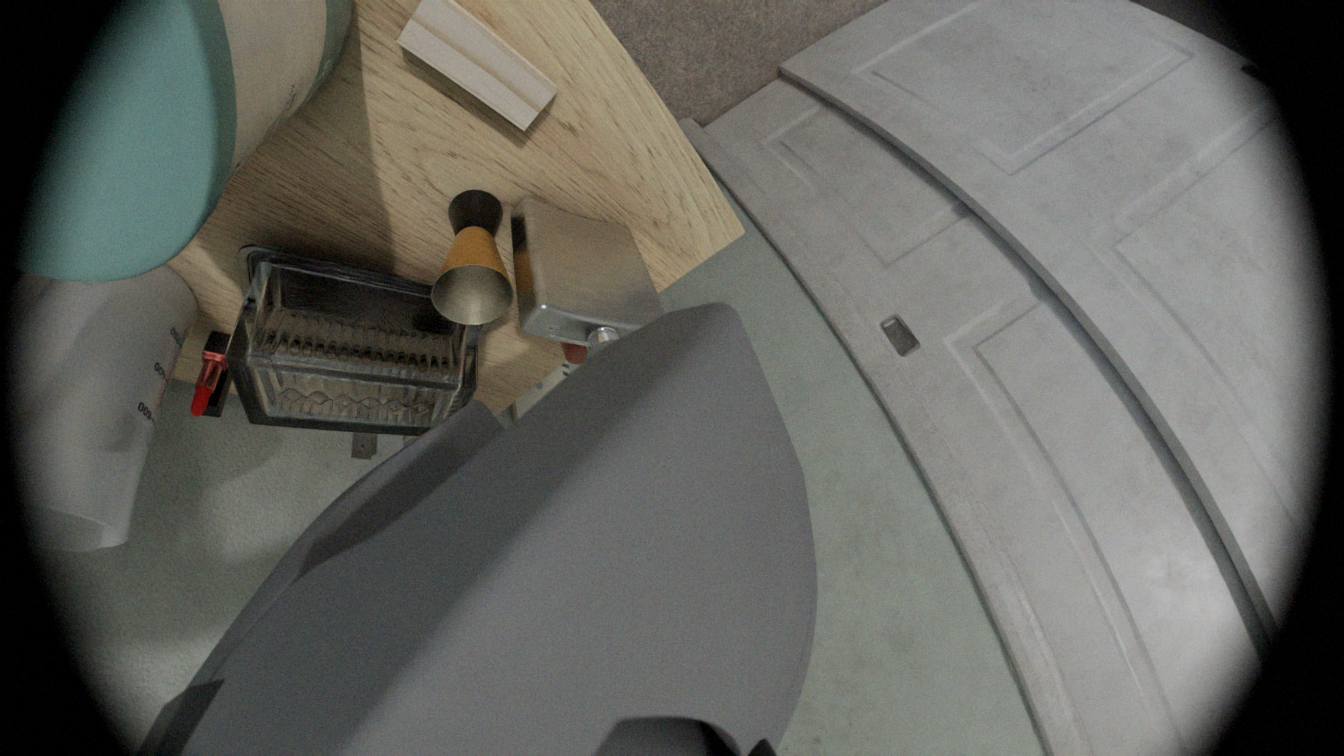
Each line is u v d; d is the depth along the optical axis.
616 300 0.211
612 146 0.214
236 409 0.242
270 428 0.266
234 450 0.226
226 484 0.209
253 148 0.075
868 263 0.672
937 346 0.564
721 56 0.874
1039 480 0.424
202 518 0.179
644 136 0.215
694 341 0.052
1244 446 0.219
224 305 0.174
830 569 0.514
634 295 0.222
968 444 0.497
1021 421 0.463
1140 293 0.358
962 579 0.408
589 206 0.248
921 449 0.484
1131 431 0.352
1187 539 0.261
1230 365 0.250
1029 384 0.464
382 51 0.120
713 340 0.055
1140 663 0.250
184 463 0.182
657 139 0.220
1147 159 0.359
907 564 0.457
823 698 0.445
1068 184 0.446
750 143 0.932
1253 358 0.227
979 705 0.330
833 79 0.797
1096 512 0.356
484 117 0.170
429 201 0.197
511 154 0.195
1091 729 0.251
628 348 0.062
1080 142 0.439
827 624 0.486
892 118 0.678
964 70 0.605
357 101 0.132
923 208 0.637
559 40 0.150
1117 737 0.224
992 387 0.503
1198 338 0.288
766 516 0.055
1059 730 0.250
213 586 0.164
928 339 0.576
